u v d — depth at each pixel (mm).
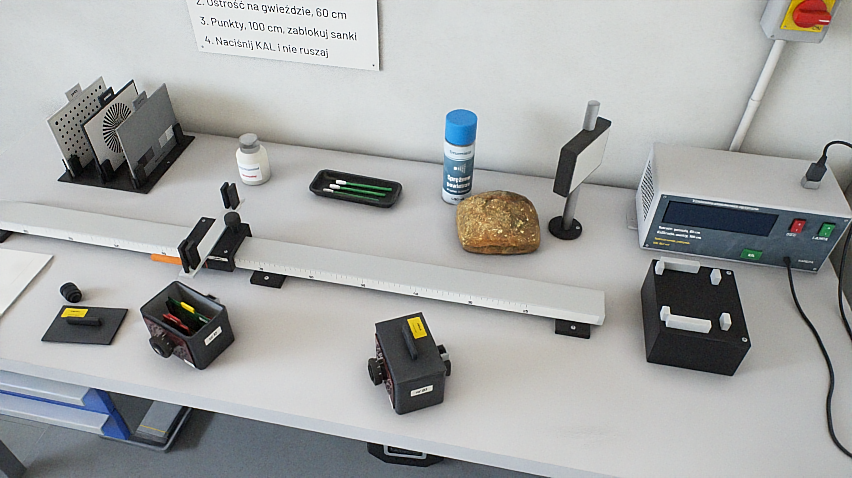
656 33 1158
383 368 943
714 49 1156
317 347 1046
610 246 1243
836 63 1130
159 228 1205
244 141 1320
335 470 1602
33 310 1098
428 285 1102
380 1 1224
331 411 956
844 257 1118
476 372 1013
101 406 1139
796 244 1154
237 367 1014
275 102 1438
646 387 996
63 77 1515
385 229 1271
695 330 973
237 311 1103
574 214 1315
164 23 1356
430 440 922
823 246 1145
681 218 1166
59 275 1162
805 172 1186
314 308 1111
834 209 1104
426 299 1130
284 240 1243
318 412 954
